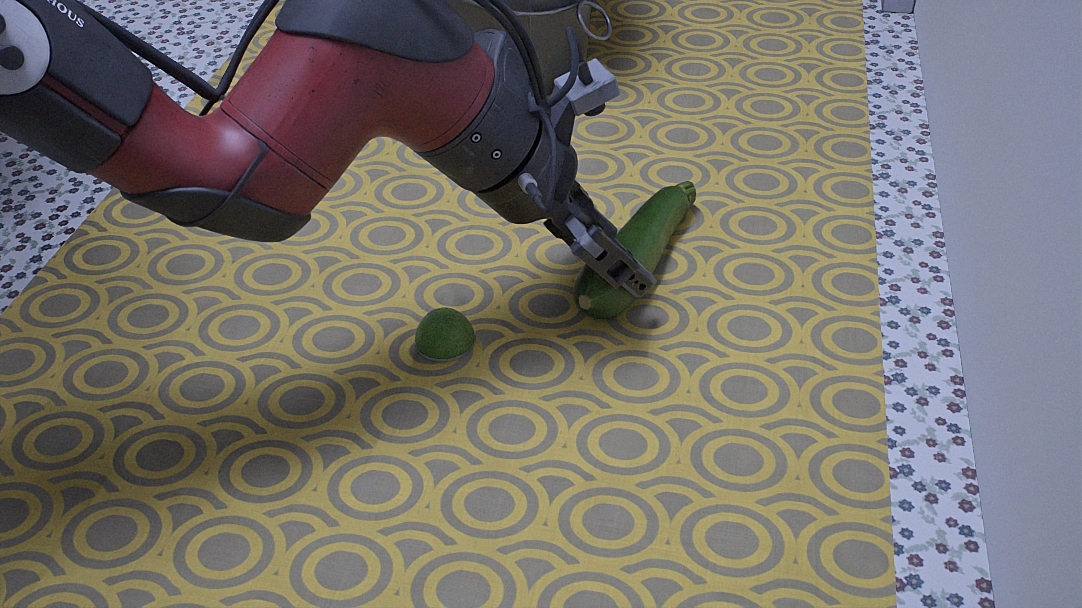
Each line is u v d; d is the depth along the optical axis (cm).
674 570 65.5
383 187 98.3
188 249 92.0
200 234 93.6
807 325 82.1
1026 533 58.5
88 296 87.6
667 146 102.1
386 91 61.9
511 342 81.7
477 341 81.9
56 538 68.8
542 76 67.6
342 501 70.4
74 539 68.7
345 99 60.6
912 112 105.6
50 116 53.2
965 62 89.5
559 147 72.0
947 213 89.8
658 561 66.0
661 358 79.8
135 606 64.7
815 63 113.6
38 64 51.7
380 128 64.1
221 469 72.9
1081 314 53.6
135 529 69.2
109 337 83.6
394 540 67.9
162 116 57.1
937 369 78.2
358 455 73.4
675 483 70.7
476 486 71.0
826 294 84.8
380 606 64.2
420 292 86.6
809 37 118.2
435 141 66.2
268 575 66.2
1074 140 57.9
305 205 63.2
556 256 89.7
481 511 69.4
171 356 81.7
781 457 72.1
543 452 73.1
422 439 74.4
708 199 95.2
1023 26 71.6
